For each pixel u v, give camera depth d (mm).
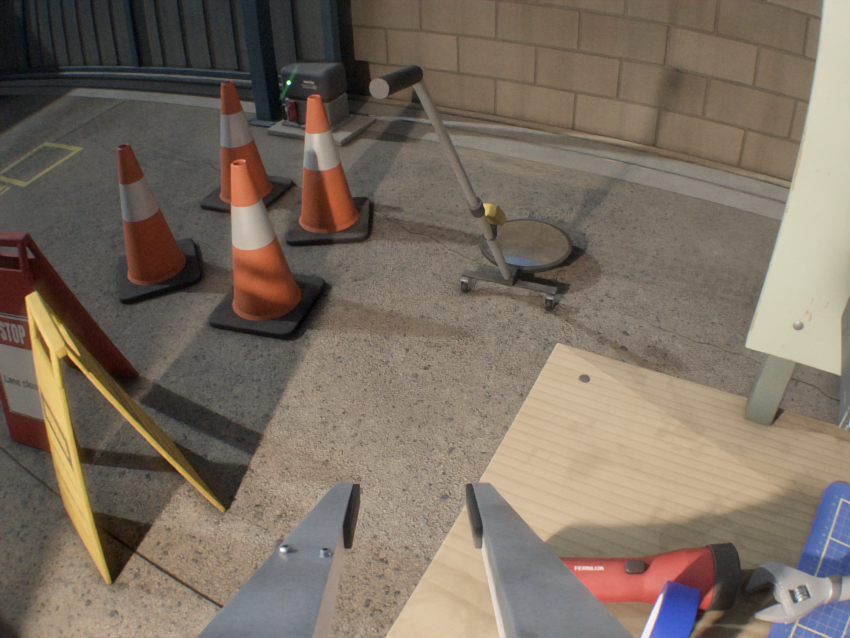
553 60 2945
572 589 127
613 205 2561
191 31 3447
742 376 1818
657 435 630
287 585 127
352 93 3548
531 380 1831
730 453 607
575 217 2491
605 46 2792
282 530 1467
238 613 113
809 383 1784
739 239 2375
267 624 110
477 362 1890
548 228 2265
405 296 2131
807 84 2450
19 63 4366
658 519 555
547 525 556
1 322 1467
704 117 2783
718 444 617
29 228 2590
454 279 2196
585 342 1946
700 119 2792
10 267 1491
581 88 2969
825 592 459
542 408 662
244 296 1992
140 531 1448
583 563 484
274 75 3173
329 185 2318
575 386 684
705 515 555
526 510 569
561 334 1976
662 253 2301
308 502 1528
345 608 1316
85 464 1599
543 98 3086
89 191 2816
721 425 635
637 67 2786
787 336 546
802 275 507
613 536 544
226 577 1365
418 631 482
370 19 3220
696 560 466
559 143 2999
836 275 491
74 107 3819
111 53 3834
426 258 2293
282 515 1499
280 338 1979
